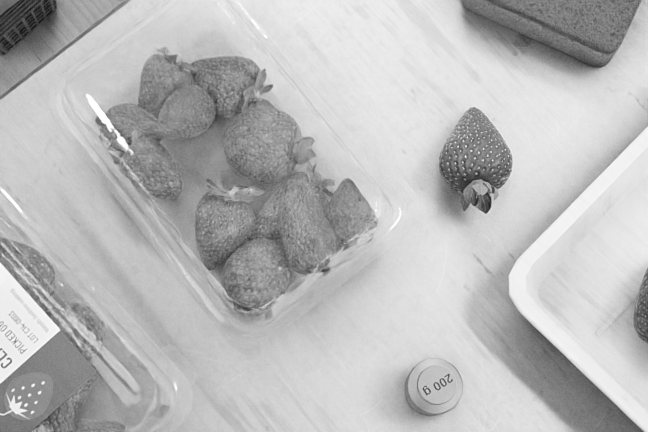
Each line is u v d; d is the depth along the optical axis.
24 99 0.712
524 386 0.680
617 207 0.698
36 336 0.616
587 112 0.713
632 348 0.681
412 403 0.660
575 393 0.679
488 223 0.699
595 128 0.711
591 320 0.684
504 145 0.679
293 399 0.677
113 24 0.722
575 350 0.644
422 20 0.724
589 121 0.712
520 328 0.687
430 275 0.692
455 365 0.682
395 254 0.695
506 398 0.678
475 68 0.718
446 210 0.700
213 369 0.680
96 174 0.703
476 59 0.719
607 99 0.715
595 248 0.693
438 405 0.651
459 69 0.718
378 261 0.694
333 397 0.678
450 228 0.698
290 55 0.719
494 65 0.718
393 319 0.687
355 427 0.674
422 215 0.699
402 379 0.680
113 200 0.700
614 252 0.692
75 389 0.611
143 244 0.695
